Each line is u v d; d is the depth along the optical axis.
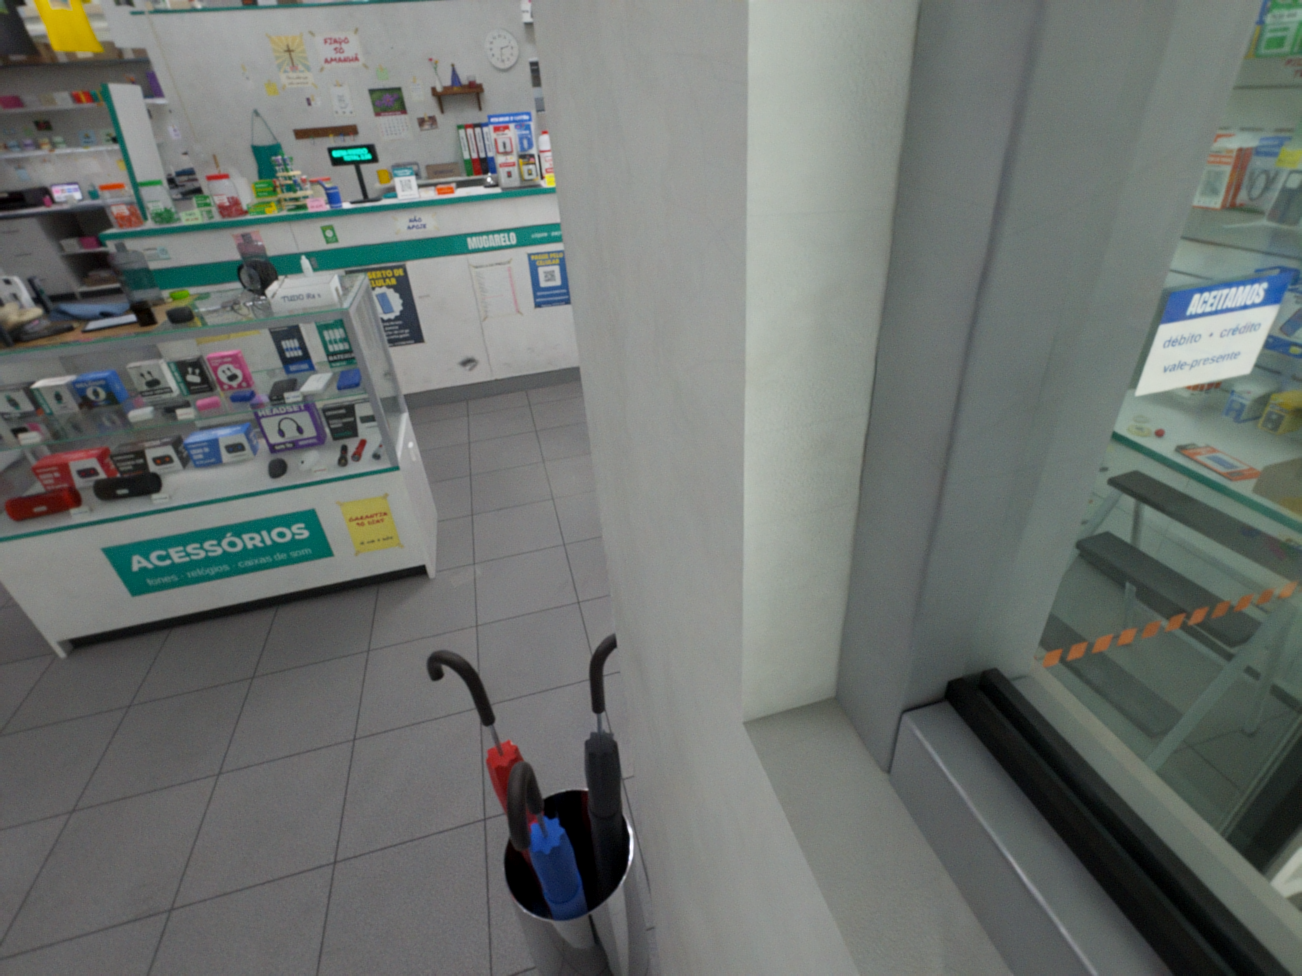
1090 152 0.098
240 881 1.441
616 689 1.834
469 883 1.404
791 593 0.173
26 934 1.375
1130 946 0.115
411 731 1.757
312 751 1.723
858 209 0.124
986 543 0.137
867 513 0.156
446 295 3.380
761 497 0.153
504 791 0.915
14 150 6.285
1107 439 0.131
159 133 6.660
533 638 2.029
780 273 0.126
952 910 0.148
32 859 1.517
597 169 0.248
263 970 1.287
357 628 2.122
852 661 0.181
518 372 3.691
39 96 6.167
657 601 0.309
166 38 4.204
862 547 0.162
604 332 0.308
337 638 2.088
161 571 2.039
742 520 0.157
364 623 2.141
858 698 0.182
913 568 0.142
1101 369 0.121
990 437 0.122
